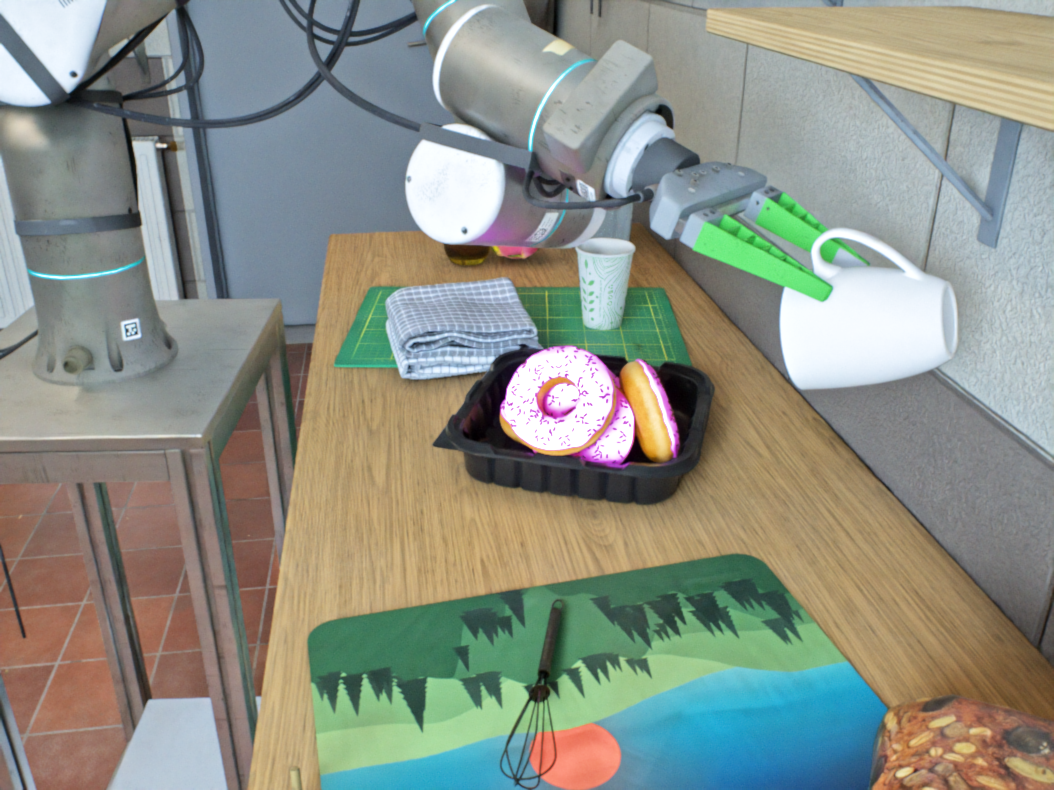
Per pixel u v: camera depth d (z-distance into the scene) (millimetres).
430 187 824
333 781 615
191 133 3185
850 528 886
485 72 780
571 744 644
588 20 2197
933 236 852
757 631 749
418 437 1043
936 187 843
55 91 897
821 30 569
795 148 1128
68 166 989
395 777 618
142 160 3062
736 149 1318
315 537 870
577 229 935
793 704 678
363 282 1509
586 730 655
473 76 786
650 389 913
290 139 3391
